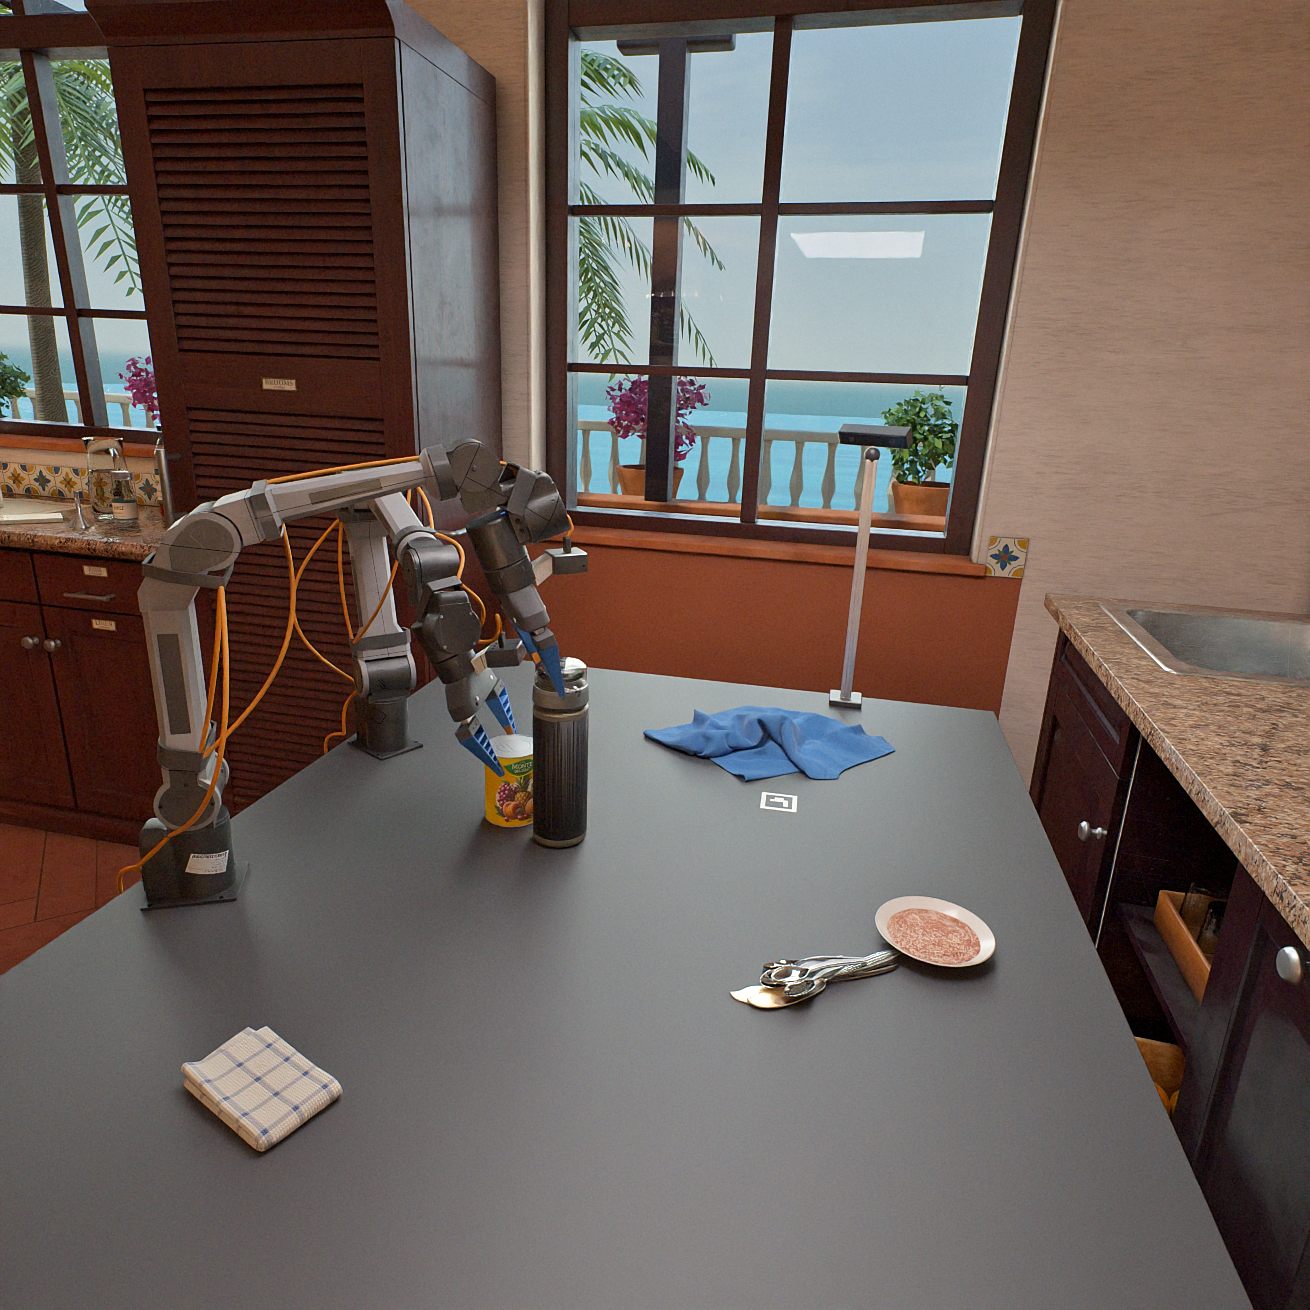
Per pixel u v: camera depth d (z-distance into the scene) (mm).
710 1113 714
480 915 960
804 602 2336
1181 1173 681
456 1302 565
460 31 2149
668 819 1185
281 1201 628
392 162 1781
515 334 2324
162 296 1992
